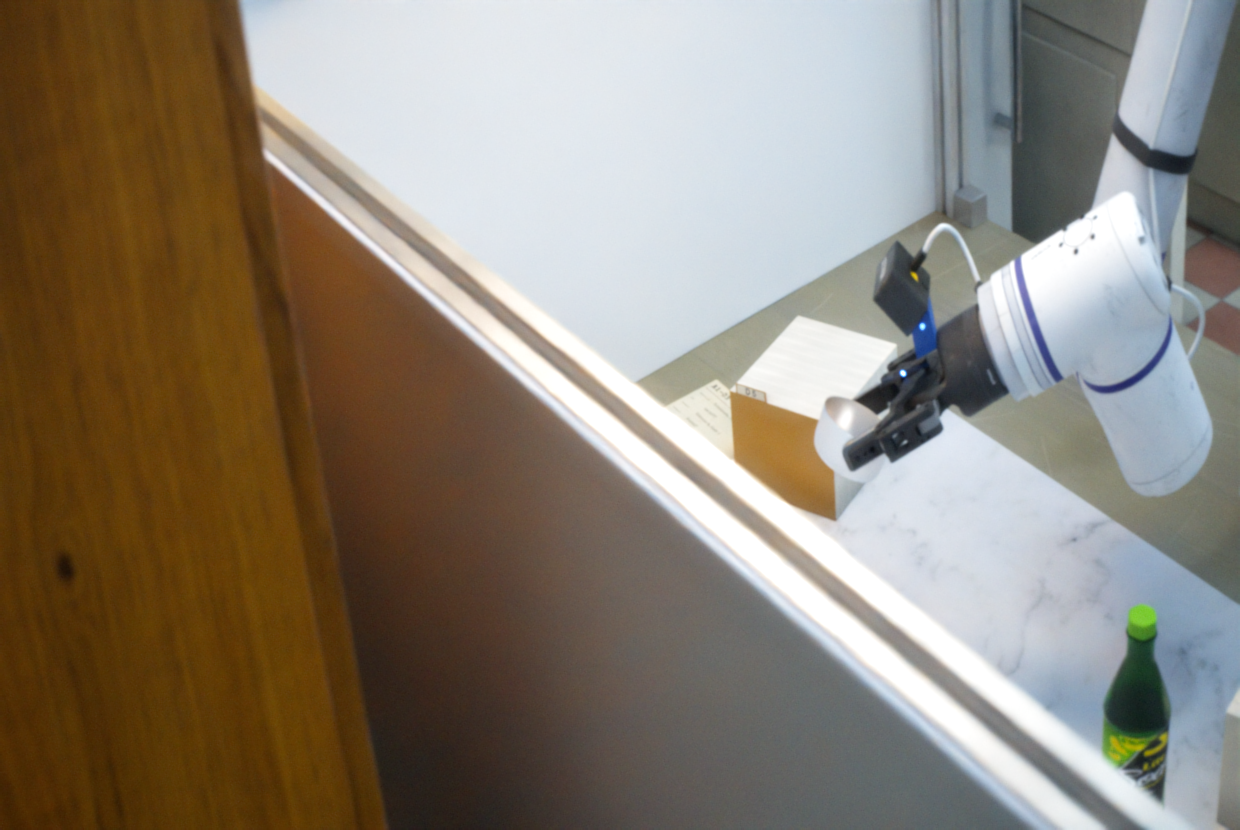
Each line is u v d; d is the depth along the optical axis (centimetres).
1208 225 423.0
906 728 68.8
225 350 69.1
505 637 106.2
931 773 68.1
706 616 81.5
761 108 229.0
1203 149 414.6
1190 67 155.9
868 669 71.3
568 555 93.9
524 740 108.7
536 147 209.3
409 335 105.8
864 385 199.9
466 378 99.5
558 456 91.3
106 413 66.7
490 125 204.5
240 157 68.4
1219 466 197.0
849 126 239.7
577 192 214.9
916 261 157.9
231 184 67.1
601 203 217.6
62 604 67.8
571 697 99.5
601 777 99.1
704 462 84.5
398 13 192.8
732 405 203.4
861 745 72.3
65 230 63.5
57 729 69.2
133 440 67.7
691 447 85.6
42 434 65.3
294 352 72.5
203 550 71.1
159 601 70.5
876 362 203.1
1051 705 170.7
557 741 103.6
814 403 198.2
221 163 66.6
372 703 137.7
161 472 68.9
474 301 102.5
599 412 89.3
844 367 203.3
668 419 87.9
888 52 240.2
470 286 103.0
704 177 226.5
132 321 66.2
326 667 78.1
